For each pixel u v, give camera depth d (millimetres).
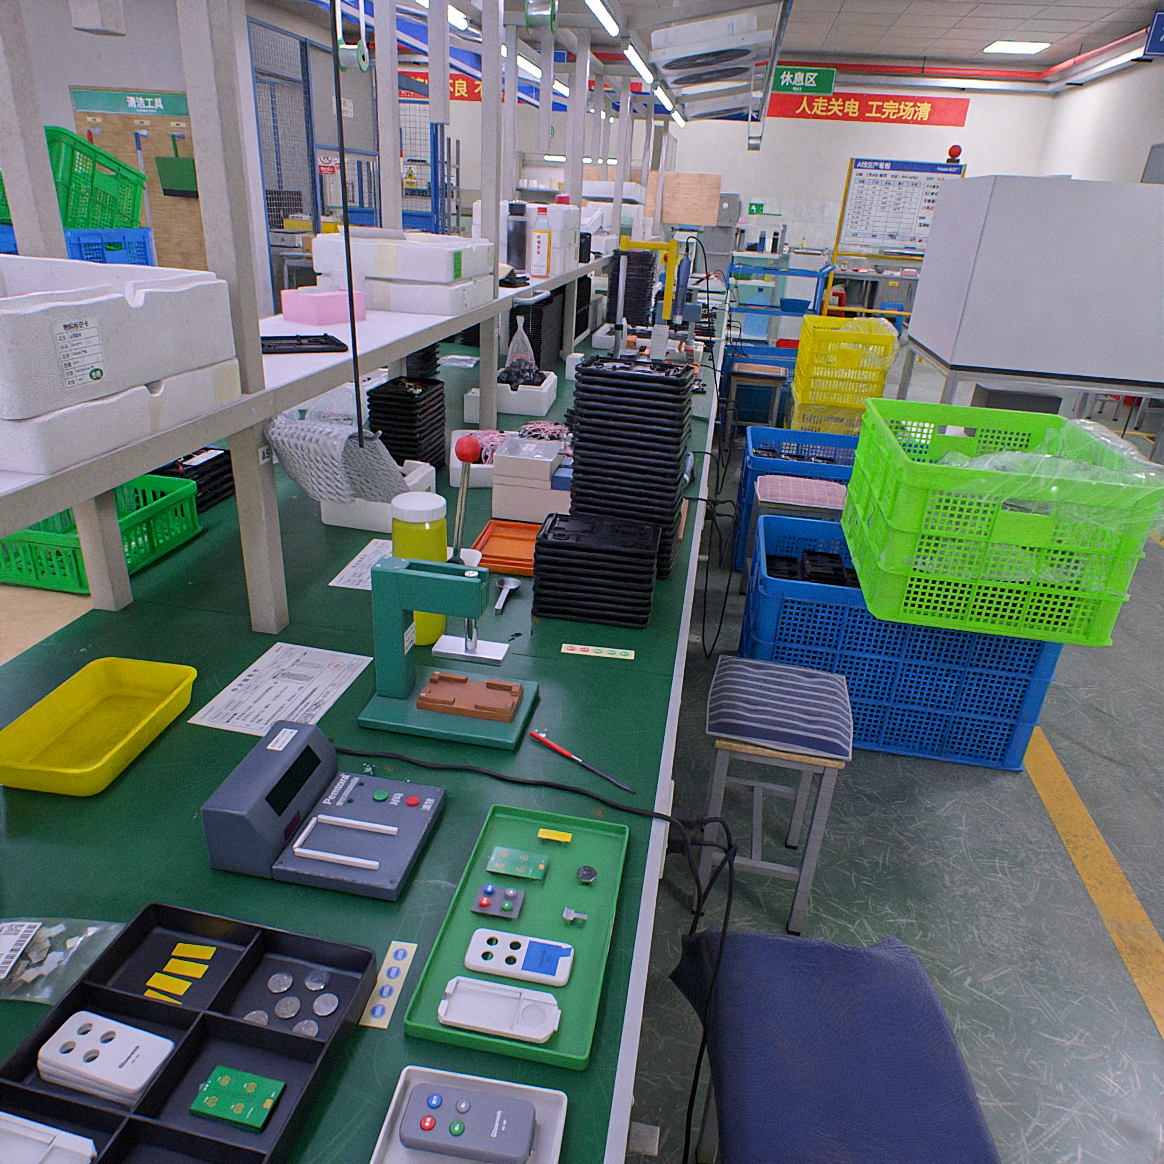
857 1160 882
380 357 1457
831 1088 955
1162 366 3823
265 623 1230
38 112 1015
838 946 1128
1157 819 2146
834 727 1583
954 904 1838
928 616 1961
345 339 1498
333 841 826
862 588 2112
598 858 853
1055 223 3657
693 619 3015
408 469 1767
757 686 1698
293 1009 673
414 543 1153
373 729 1035
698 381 3051
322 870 791
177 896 780
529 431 2049
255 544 1177
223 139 961
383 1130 583
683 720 2425
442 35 1932
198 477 1651
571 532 1327
